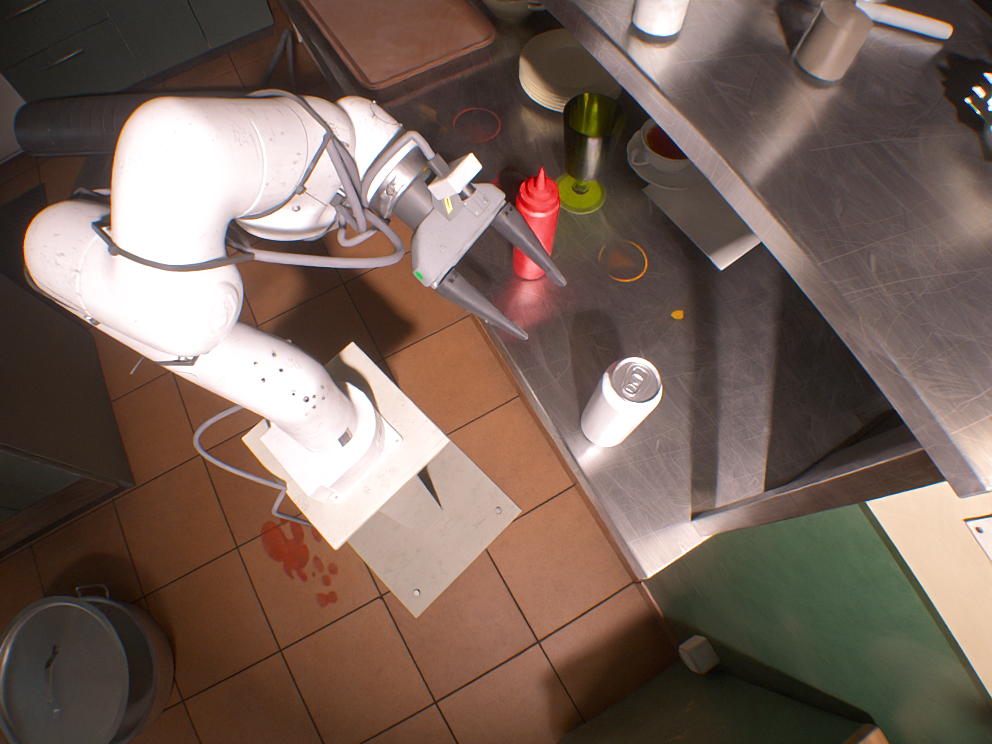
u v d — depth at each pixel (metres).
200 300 0.322
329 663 1.451
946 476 0.270
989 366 0.270
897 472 0.319
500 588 1.530
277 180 0.347
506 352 0.763
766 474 0.699
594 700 1.422
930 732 0.544
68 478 1.335
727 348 0.764
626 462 0.705
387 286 1.877
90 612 1.245
